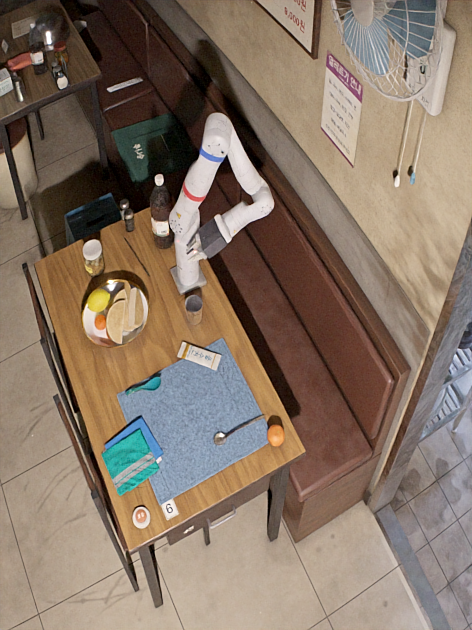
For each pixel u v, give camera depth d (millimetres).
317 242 2353
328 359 2543
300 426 2531
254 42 2300
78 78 3210
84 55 3323
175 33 3059
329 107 1985
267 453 2180
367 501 2825
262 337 2720
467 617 2596
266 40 2203
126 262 2572
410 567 2716
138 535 2066
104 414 2265
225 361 2340
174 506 2107
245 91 2558
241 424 2226
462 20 1221
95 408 2277
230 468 2160
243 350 2364
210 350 2363
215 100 2777
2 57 3406
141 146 3300
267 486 2238
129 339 2392
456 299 1711
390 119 1692
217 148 1853
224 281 2860
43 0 3732
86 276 2549
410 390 2159
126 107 3478
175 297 2482
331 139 2059
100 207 3069
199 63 2918
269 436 2157
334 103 1945
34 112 3898
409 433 2312
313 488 2420
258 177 2030
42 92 3174
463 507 2829
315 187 2308
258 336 2723
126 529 2076
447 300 1755
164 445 2200
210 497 2117
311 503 2511
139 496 2126
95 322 2395
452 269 1680
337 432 2514
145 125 3387
